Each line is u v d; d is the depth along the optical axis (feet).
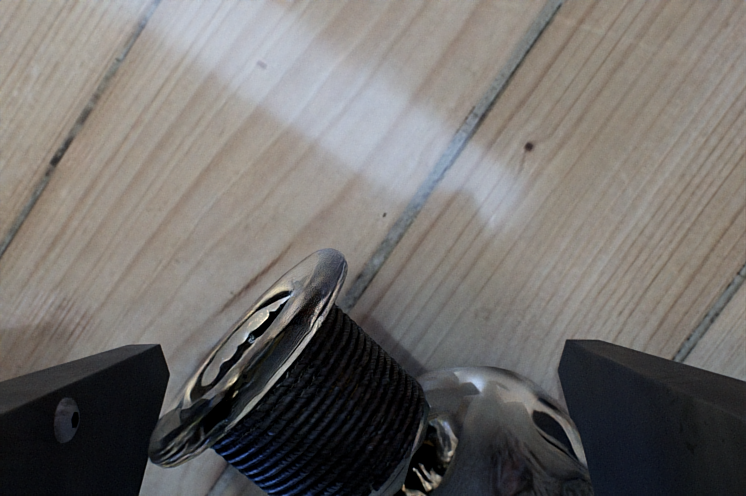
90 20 0.506
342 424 0.384
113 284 0.535
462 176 0.537
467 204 0.540
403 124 0.529
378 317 0.550
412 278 0.547
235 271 0.539
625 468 0.343
